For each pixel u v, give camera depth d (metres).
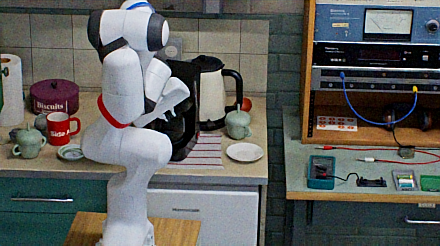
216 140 4.060
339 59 3.985
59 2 4.245
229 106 4.144
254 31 4.265
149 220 3.589
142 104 3.205
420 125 4.179
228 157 3.956
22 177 3.903
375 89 4.030
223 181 3.856
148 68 3.531
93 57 4.326
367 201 3.836
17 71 4.062
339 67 3.998
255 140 4.069
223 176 3.848
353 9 3.906
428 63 3.983
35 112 4.202
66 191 3.922
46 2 4.248
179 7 4.243
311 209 3.913
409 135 4.145
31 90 4.207
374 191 3.833
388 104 4.288
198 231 3.541
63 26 4.276
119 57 3.117
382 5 3.898
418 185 3.845
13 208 3.955
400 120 4.249
